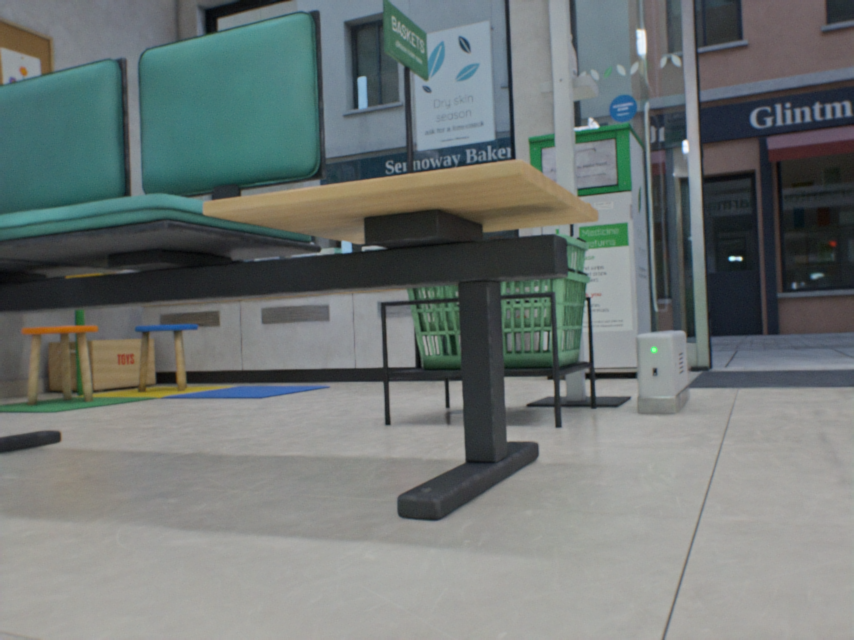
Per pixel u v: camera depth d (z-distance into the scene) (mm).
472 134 3809
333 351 3604
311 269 1223
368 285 1180
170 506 1037
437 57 3886
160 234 1093
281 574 720
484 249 1102
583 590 644
